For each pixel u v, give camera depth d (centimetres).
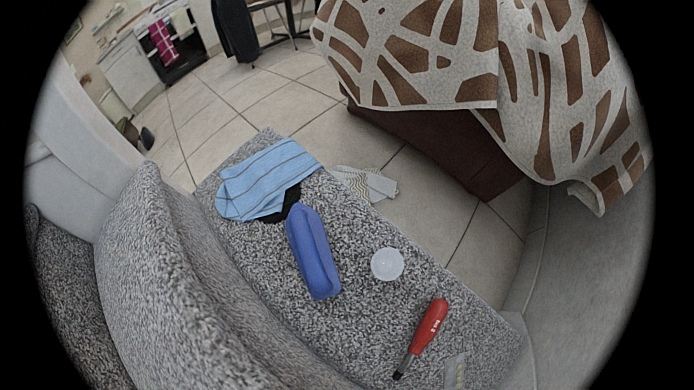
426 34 23.3
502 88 18.5
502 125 22.5
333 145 64.2
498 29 12.4
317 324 24.6
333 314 25.4
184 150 68.3
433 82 29.9
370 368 20.6
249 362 9.4
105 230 11.7
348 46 38.1
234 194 33.0
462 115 36.1
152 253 11.2
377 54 34.5
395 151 62.6
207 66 121.2
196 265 17.8
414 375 19.1
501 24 11.3
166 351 6.9
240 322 16.3
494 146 34.0
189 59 111.0
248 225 32.2
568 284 15.5
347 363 21.3
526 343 16.4
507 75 16.3
